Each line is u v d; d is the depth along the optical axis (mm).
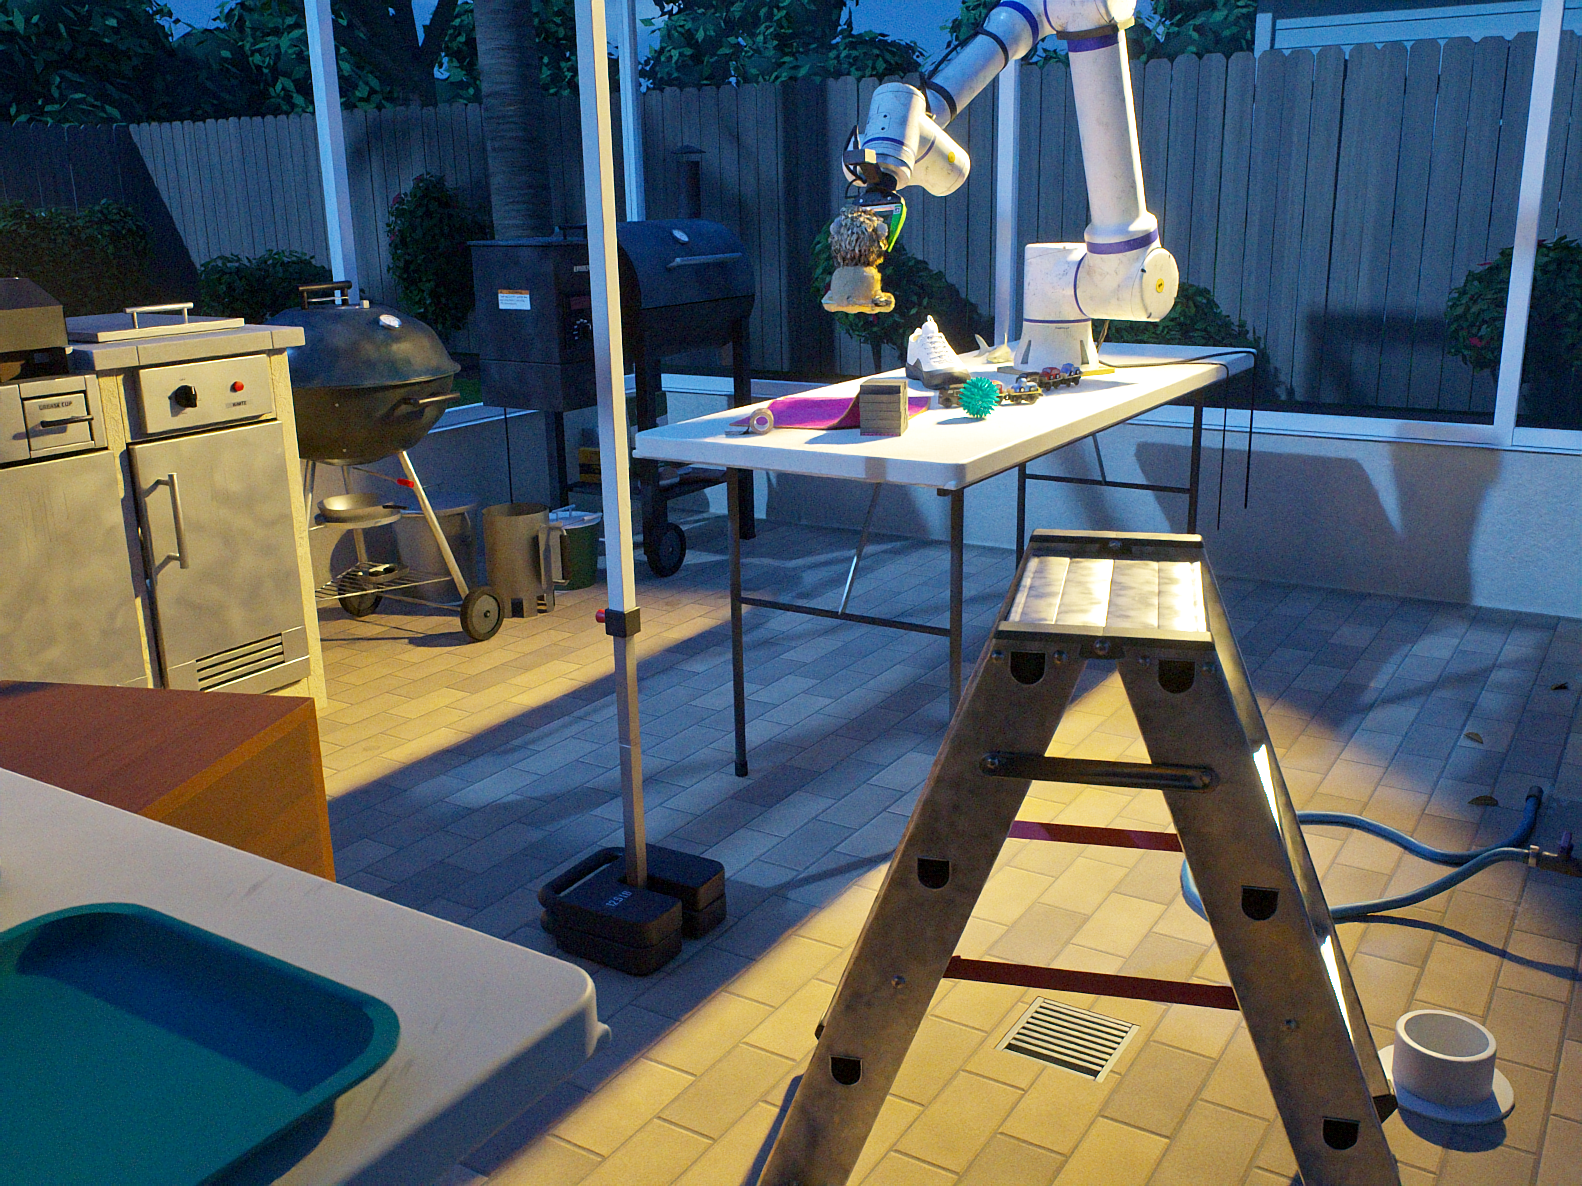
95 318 3261
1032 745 1378
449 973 840
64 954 862
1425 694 3378
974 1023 2093
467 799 2902
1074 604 1497
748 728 3252
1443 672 3524
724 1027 2096
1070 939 2319
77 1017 797
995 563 4618
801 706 3383
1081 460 4597
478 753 3140
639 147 5286
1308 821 2722
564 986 823
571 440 5138
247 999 808
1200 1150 1810
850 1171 1560
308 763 1588
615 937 2233
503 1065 757
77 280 11106
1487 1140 1817
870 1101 1530
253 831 1487
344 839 2733
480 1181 1780
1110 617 1450
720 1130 1867
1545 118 3717
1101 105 2995
